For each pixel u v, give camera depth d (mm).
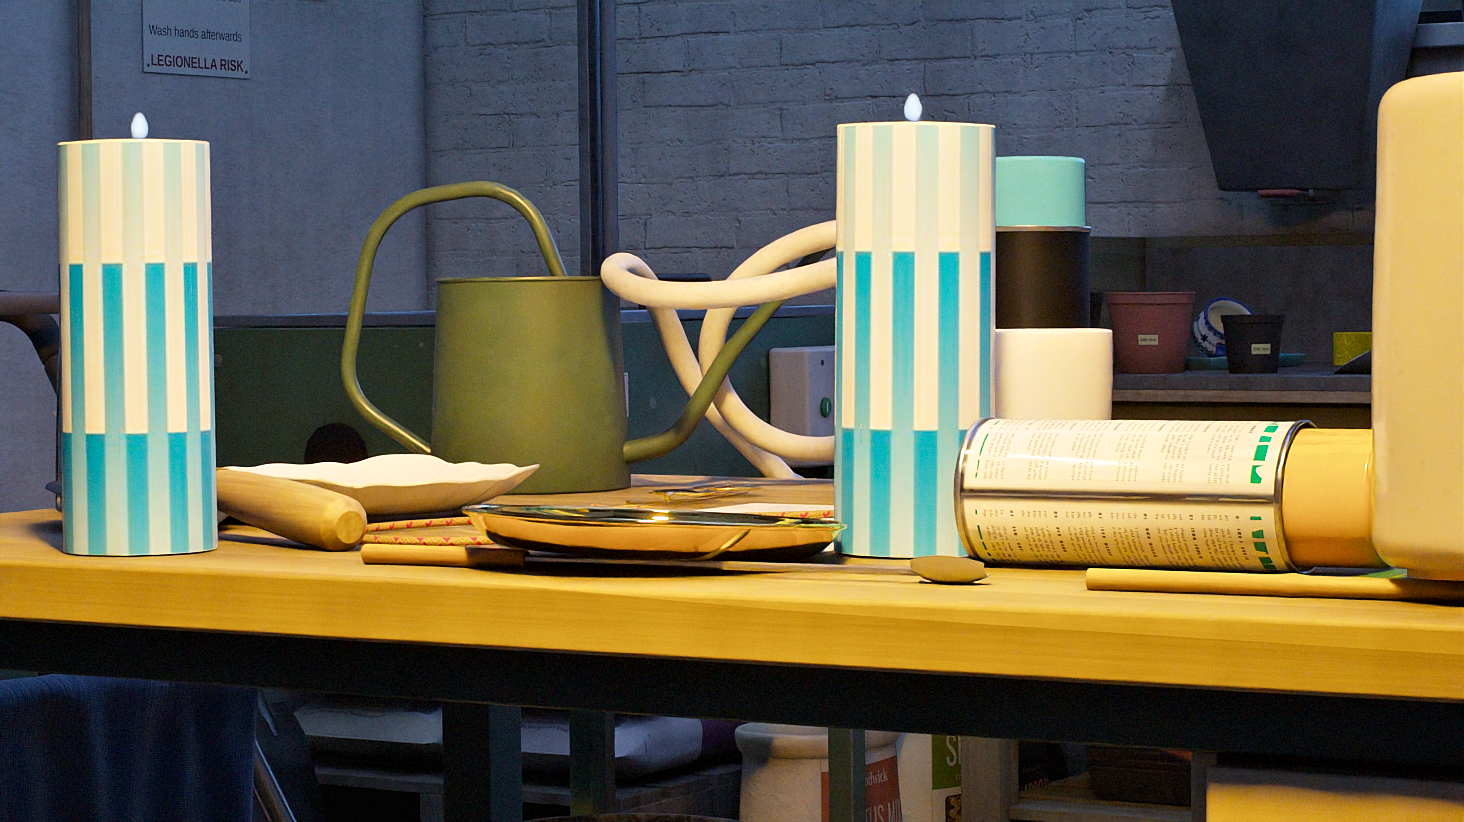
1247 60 5514
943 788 5525
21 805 2032
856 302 1573
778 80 6270
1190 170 5841
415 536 1748
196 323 1649
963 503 1503
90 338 1634
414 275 6680
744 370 4446
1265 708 1323
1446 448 1295
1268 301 5743
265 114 6274
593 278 2096
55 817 2066
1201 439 1459
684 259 6394
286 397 4119
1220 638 1294
